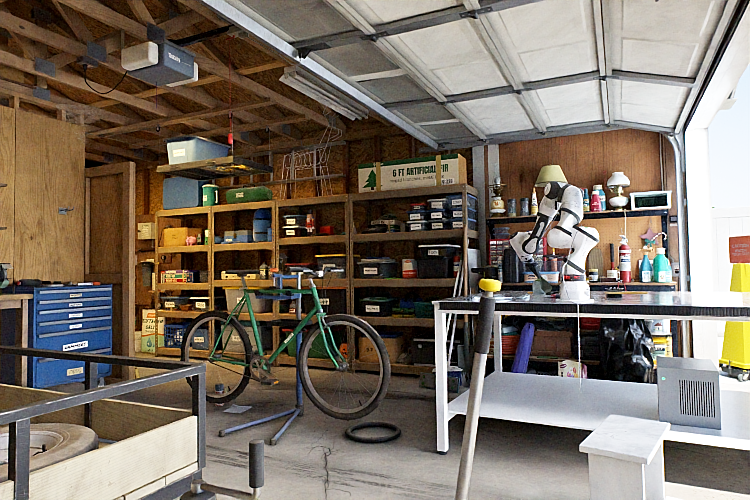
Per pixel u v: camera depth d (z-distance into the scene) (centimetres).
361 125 580.6
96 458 128.4
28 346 396.7
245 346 350.1
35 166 443.8
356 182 581.2
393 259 530.5
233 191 591.6
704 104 342.7
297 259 596.0
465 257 458.1
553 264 459.1
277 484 248.1
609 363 379.4
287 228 569.3
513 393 324.2
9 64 376.2
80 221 479.4
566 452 284.6
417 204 495.9
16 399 203.2
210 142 524.5
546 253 469.8
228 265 658.7
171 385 469.1
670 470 257.4
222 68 405.3
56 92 592.2
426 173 489.9
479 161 511.2
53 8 463.3
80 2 298.5
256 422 338.8
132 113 613.4
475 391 116.6
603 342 383.1
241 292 580.4
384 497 232.1
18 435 111.5
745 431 243.9
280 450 295.0
